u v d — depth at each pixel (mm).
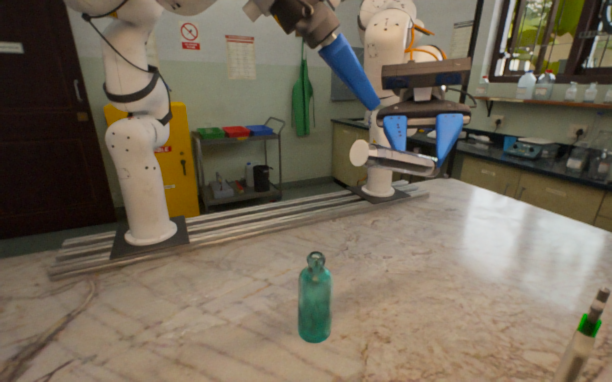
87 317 568
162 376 459
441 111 452
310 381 455
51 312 578
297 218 922
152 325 553
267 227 880
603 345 528
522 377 468
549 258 789
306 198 1080
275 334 538
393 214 1032
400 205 1108
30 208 2521
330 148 3907
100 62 2537
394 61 538
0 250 2361
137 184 708
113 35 604
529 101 2122
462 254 800
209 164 3238
